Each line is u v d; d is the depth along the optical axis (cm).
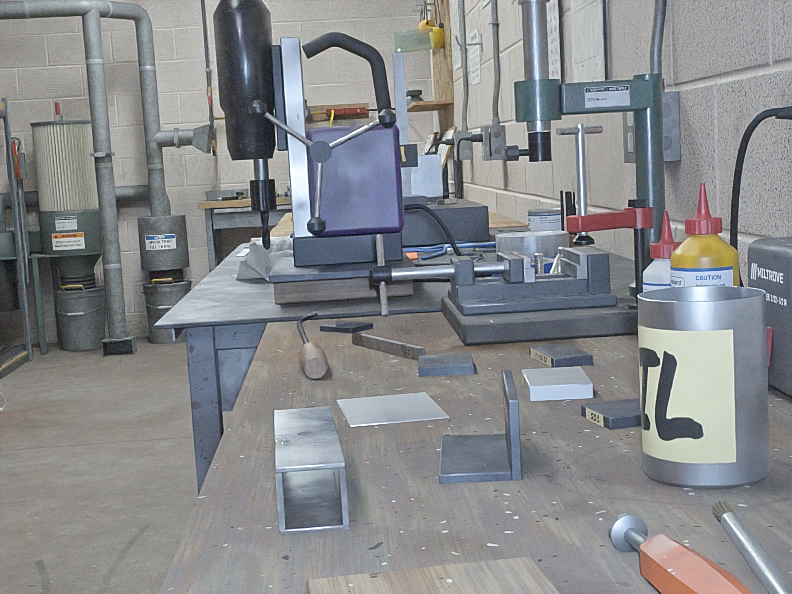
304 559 61.2
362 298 172.2
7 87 772.4
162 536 362.3
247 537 65.3
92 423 530.7
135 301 793.3
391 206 174.7
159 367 669.5
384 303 134.8
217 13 171.9
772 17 138.3
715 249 100.9
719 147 159.9
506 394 75.7
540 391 96.0
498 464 75.2
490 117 386.3
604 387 99.9
